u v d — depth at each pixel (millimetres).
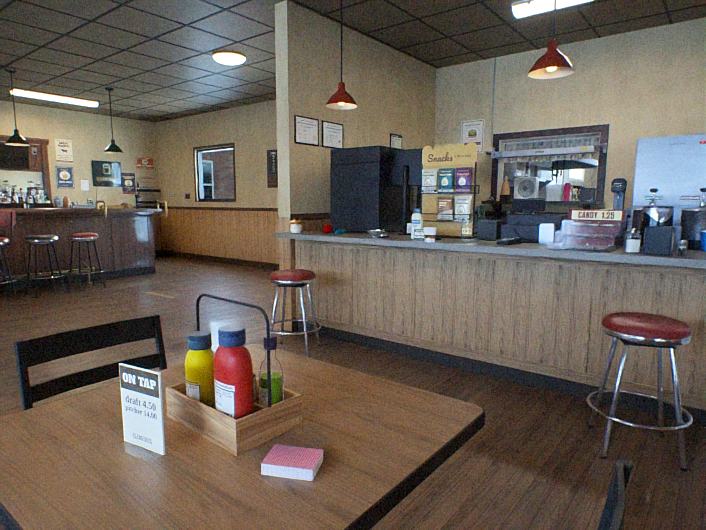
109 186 9440
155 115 9291
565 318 2893
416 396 1067
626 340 2136
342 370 1230
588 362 2838
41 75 6362
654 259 2350
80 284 6239
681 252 2371
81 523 642
